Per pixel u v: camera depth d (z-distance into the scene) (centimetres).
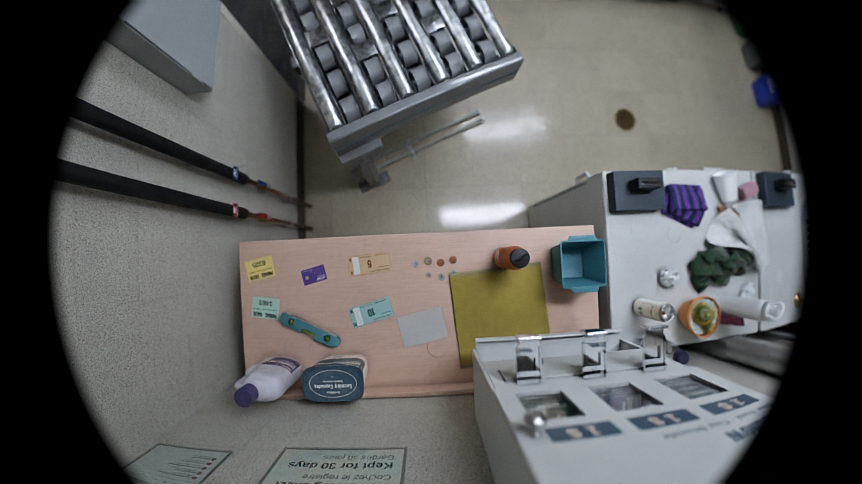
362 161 155.3
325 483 65.1
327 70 137.9
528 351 66.8
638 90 211.8
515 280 116.3
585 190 130.2
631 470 35.2
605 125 210.6
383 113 131.5
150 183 85.5
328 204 208.4
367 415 97.6
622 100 211.4
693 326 106.5
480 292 116.1
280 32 213.4
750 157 210.0
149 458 67.7
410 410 100.0
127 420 69.7
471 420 91.7
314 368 99.2
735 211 115.8
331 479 66.5
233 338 124.3
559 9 214.2
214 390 108.9
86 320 62.1
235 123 131.7
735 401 45.9
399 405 103.8
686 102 211.5
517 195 208.6
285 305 116.4
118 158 73.8
